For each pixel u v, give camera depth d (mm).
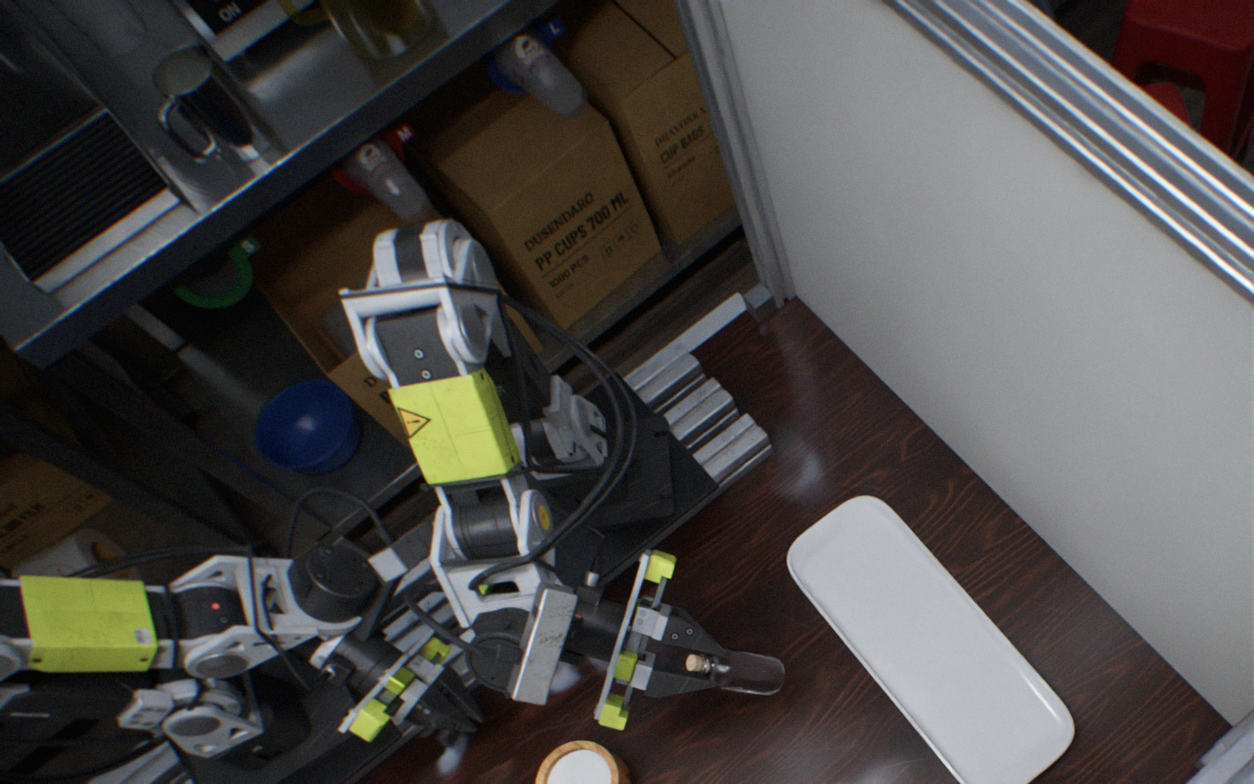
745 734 1002
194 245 1352
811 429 1100
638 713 1018
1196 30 1734
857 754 986
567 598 693
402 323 677
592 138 1720
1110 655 994
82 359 1374
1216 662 890
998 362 834
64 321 1308
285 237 1847
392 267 698
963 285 790
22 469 1748
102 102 1370
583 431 912
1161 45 1766
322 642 862
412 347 686
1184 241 495
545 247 1809
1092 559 964
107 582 752
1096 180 565
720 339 1146
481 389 710
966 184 682
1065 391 771
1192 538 766
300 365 2024
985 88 591
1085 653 997
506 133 1728
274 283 1897
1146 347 639
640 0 1749
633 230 1934
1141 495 786
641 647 843
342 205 1875
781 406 1112
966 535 1047
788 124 852
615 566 1019
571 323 1990
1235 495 673
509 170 1703
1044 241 651
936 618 1014
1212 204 472
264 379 2021
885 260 880
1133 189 501
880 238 857
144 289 1349
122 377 1990
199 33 1366
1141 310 615
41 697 747
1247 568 728
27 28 1261
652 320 2191
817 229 962
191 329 2075
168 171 1363
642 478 1036
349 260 1966
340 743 976
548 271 1853
